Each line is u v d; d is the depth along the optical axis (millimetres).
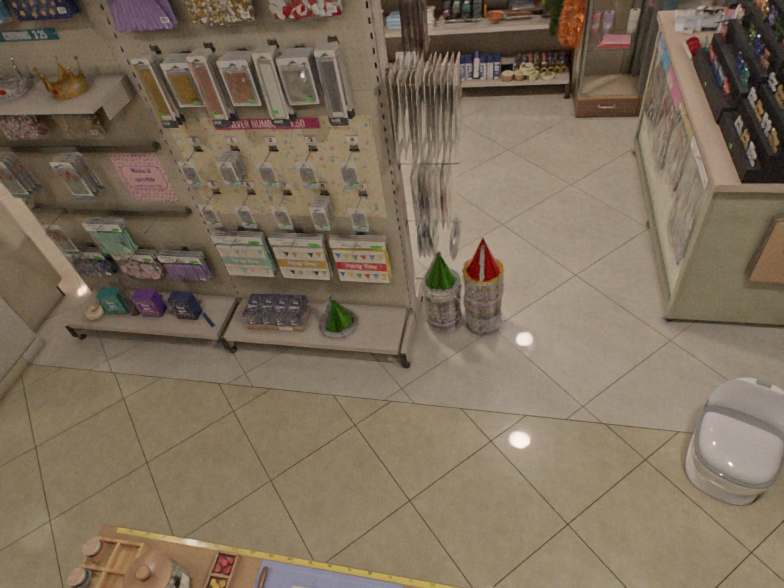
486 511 2248
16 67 2162
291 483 2445
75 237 2976
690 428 2379
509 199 3623
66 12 1935
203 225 2704
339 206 2437
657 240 3027
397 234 2490
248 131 2241
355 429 2589
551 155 3901
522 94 4548
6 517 2520
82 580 1308
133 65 1951
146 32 2014
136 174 2543
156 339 3168
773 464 2007
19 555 2388
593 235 3282
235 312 3044
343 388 2759
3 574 2340
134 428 2764
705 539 2074
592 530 2146
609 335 2768
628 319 2821
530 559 2104
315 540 2259
